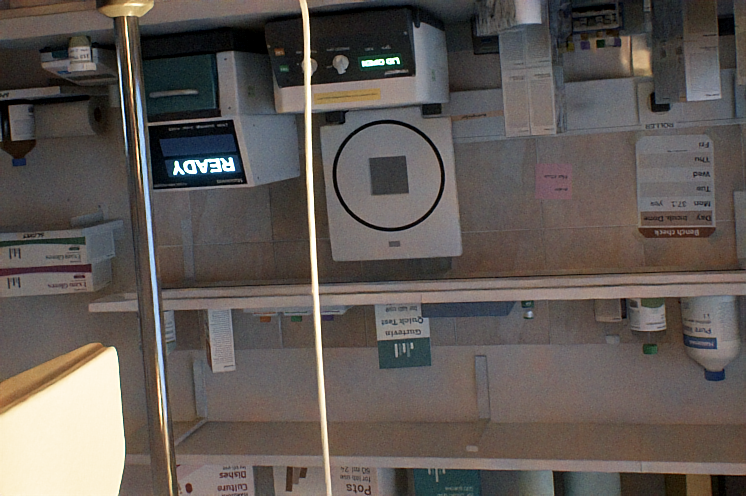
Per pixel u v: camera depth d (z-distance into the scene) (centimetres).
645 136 223.9
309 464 223.1
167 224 254.6
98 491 10.1
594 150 227.2
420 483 223.7
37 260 247.3
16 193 265.8
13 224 266.6
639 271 220.3
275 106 195.8
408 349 226.0
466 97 230.0
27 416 8.8
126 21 76.2
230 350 235.4
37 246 247.0
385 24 182.6
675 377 226.7
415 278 233.2
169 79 202.0
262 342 250.1
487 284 212.3
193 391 256.5
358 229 225.0
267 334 249.6
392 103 188.8
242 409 253.4
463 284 213.5
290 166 224.4
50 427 9.1
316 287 77.2
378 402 244.3
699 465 202.4
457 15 213.6
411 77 187.7
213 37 200.1
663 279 203.3
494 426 234.1
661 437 218.7
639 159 224.6
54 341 265.6
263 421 251.7
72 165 261.2
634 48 223.8
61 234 240.7
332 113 221.8
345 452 223.5
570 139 228.4
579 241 229.3
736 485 201.3
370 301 217.3
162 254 255.5
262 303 223.6
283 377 250.1
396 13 182.0
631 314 210.1
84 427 9.8
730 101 216.0
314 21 185.5
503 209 233.1
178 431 244.5
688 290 200.8
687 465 203.0
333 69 189.2
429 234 221.6
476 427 230.1
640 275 204.9
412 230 222.3
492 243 234.3
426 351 225.9
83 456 9.8
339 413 247.0
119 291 241.5
